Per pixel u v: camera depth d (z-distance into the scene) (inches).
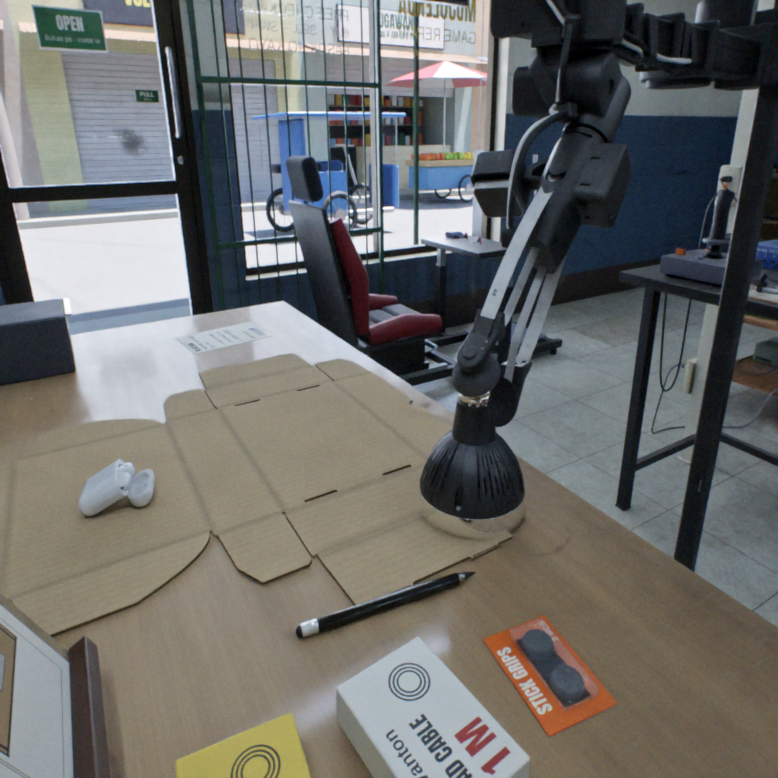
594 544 18.18
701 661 14.08
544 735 12.39
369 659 14.27
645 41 26.09
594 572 17.01
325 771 11.74
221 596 16.30
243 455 23.35
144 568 17.21
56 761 10.51
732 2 35.60
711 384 42.70
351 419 26.22
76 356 34.73
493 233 154.69
